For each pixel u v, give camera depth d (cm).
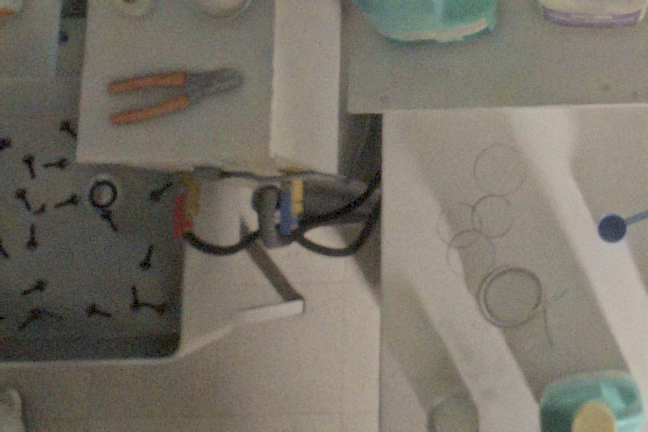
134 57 139.6
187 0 141.3
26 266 210.8
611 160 172.1
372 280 262.5
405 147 173.1
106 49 139.9
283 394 256.7
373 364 258.0
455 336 166.2
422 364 165.3
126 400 257.0
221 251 163.3
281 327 260.3
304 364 258.2
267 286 262.6
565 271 168.2
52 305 209.0
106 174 214.6
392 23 117.3
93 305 208.7
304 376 257.6
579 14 122.5
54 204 213.5
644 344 165.5
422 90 129.7
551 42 130.8
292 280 262.8
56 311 208.7
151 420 255.9
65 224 212.6
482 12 121.1
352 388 256.8
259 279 263.0
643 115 173.6
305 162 156.5
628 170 171.6
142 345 193.8
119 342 198.7
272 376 257.7
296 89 152.4
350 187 210.5
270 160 149.0
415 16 114.5
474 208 170.7
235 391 257.1
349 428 254.7
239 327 260.5
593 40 130.8
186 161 142.7
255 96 138.2
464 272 168.4
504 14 131.7
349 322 260.3
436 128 173.7
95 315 208.5
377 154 214.5
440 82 129.9
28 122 217.4
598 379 153.2
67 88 194.5
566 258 168.6
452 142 173.1
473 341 166.0
